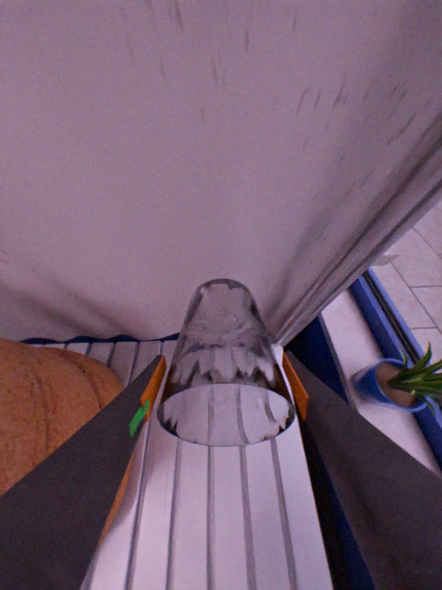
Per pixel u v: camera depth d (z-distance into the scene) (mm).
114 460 60
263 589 213
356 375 496
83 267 180
